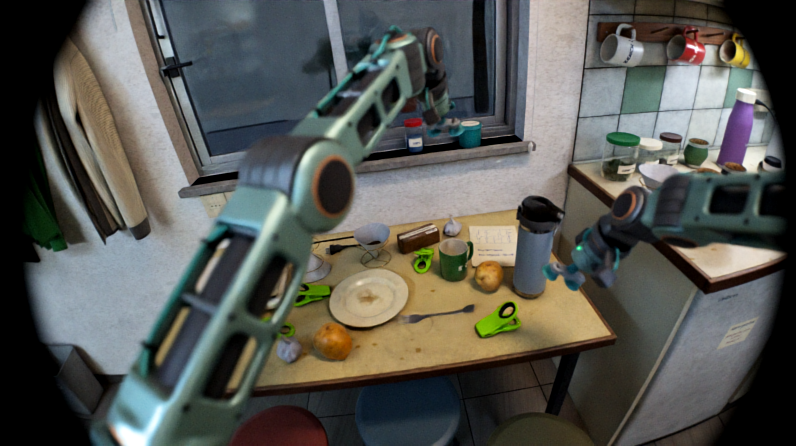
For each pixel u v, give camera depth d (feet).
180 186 3.438
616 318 3.167
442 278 3.044
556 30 2.980
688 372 2.741
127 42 2.671
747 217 0.871
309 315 2.817
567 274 1.894
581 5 2.874
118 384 5.043
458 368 2.283
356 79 1.476
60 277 3.889
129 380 0.758
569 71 3.185
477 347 2.382
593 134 3.517
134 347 4.645
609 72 3.182
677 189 1.223
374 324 2.589
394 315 2.647
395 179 3.624
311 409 4.587
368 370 2.312
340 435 4.236
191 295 0.883
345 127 1.153
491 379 4.725
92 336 4.482
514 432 2.669
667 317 2.453
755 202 0.853
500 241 3.402
